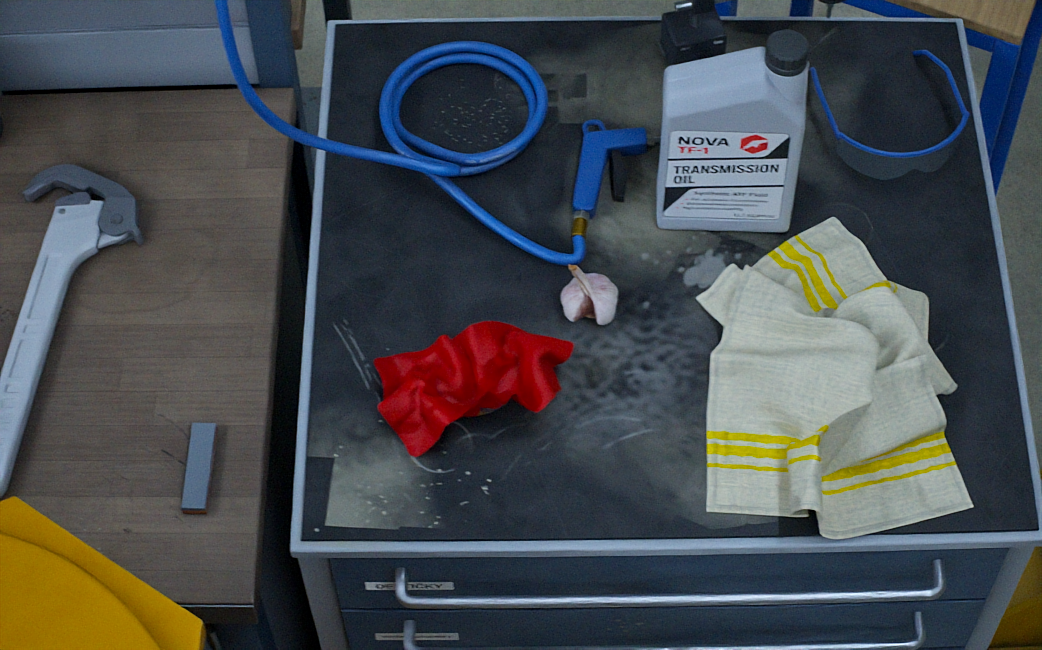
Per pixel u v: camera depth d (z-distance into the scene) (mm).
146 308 2125
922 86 2133
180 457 2023
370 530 1842
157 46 2236
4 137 2259
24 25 2205
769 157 1917
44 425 2045
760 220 2004
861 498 1851
